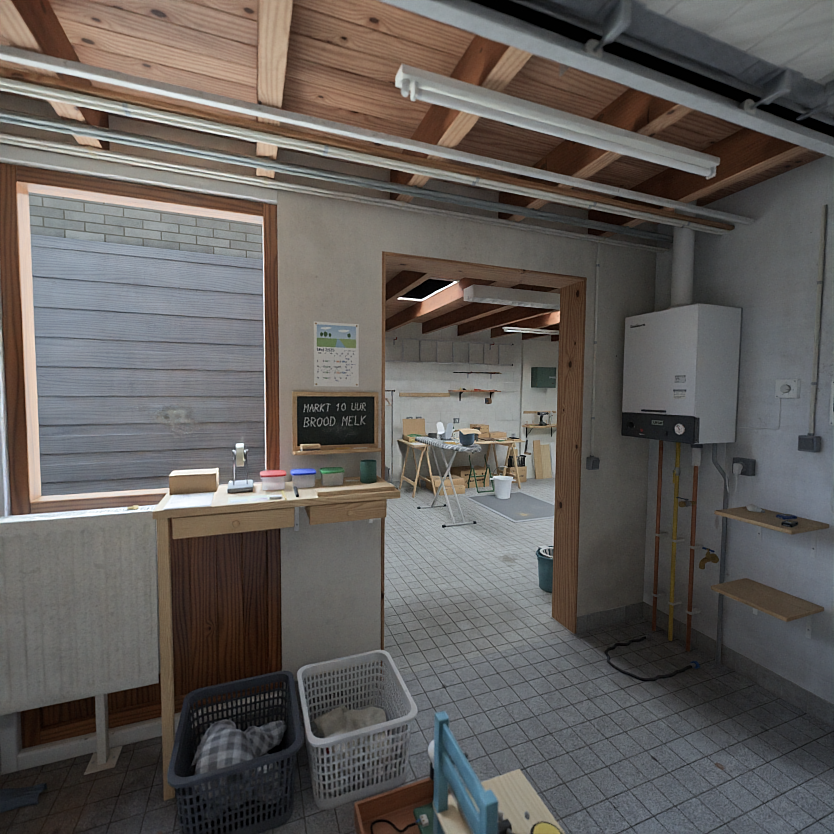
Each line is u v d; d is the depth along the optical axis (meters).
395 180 1.948
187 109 1.318
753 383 2.145
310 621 2.004
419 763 1.670
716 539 2.327
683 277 2.282
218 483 1.805
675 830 1.421
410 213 2.070
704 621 2.395
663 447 2.621
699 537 2.416
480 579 3.315
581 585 2.580
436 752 1.160
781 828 1.430
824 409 1.880
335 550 2.028
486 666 2.264
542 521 4.822
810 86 1.099
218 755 1.448
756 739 1.798
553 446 7.339
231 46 1.293
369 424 2.042
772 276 2.061
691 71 1.033
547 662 2.301
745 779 1.611
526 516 4.997
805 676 1.957
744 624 2.199
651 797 1.537
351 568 2.061
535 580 3.304
